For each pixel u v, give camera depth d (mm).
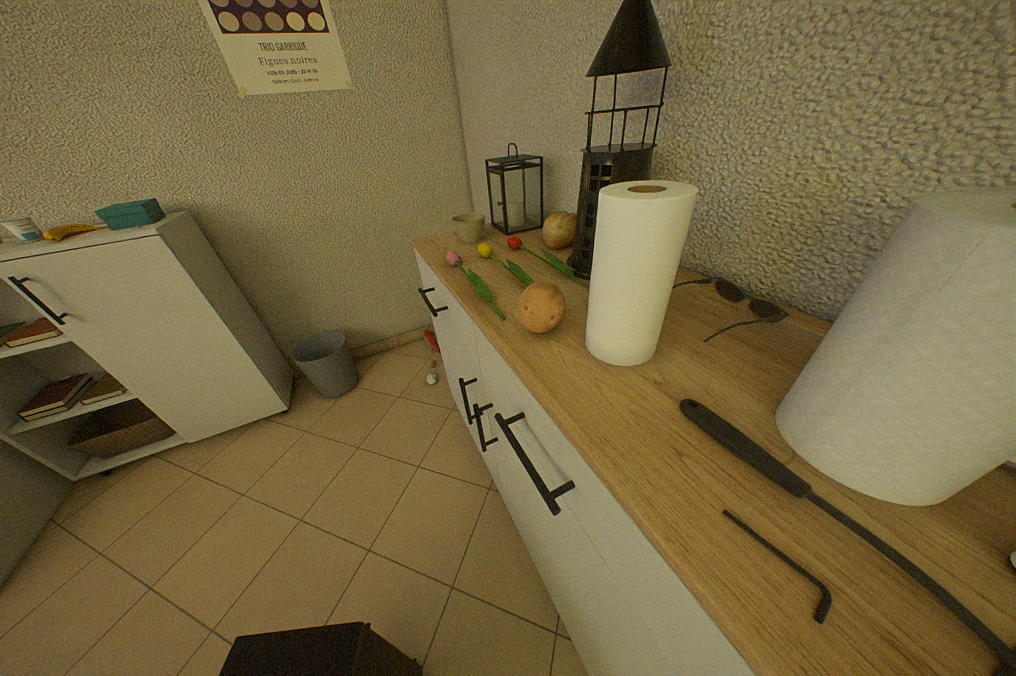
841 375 258
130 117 1054
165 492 1245
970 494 263
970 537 239
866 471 261
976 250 179
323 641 488
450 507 1097
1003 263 172
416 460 1264
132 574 1011
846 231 430
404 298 1811
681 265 676
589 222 712
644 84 621
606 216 340
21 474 1159
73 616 931
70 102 988
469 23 1140
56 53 934
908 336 213
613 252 349
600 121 748
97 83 992
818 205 447
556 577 655
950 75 324
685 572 238
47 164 1029
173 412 1272
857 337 244
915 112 350
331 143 1317
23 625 924
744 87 480
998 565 224
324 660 470
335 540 1041
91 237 951
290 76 1166
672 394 381
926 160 354
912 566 214
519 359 461
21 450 1132
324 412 1529
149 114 1068
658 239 322
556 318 471
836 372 262
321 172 1351
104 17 939
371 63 1246
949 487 241
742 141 505
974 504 257
